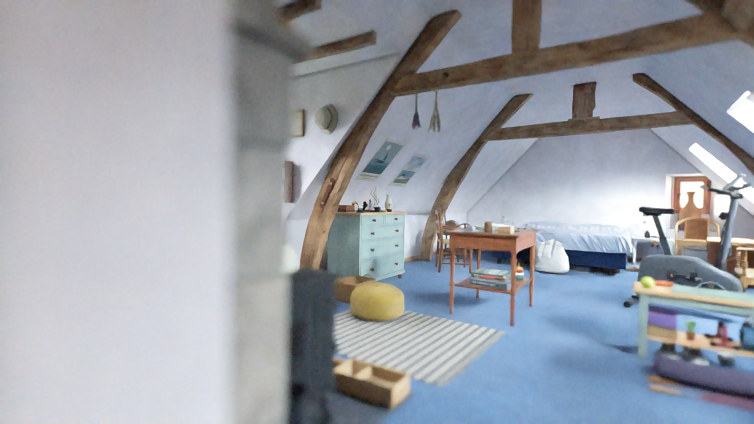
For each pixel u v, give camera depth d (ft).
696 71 10.600
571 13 9.962
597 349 8.603
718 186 20.384
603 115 21.202
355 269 13.559
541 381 6.997
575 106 15.851
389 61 10.762
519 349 8.500
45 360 1.628
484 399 6.315
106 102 1.778
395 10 9.263
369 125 11.442
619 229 21.305
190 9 2.093
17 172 1.534
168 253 2.036
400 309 10.319
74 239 1.694
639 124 14.519
